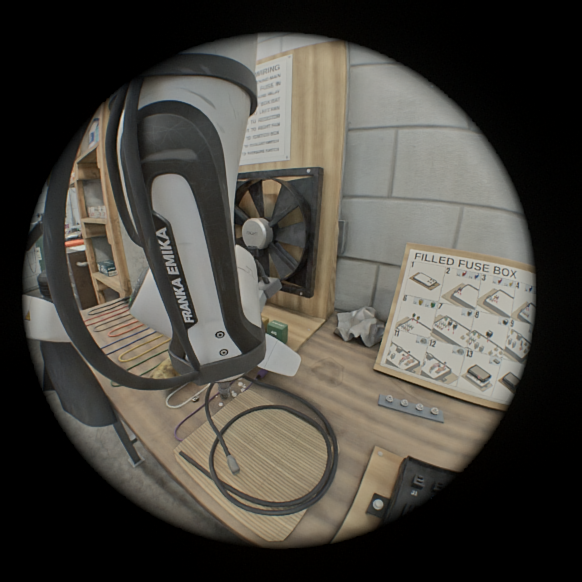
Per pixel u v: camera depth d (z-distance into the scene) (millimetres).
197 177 117
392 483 279
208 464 314
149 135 103
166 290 142
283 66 561
